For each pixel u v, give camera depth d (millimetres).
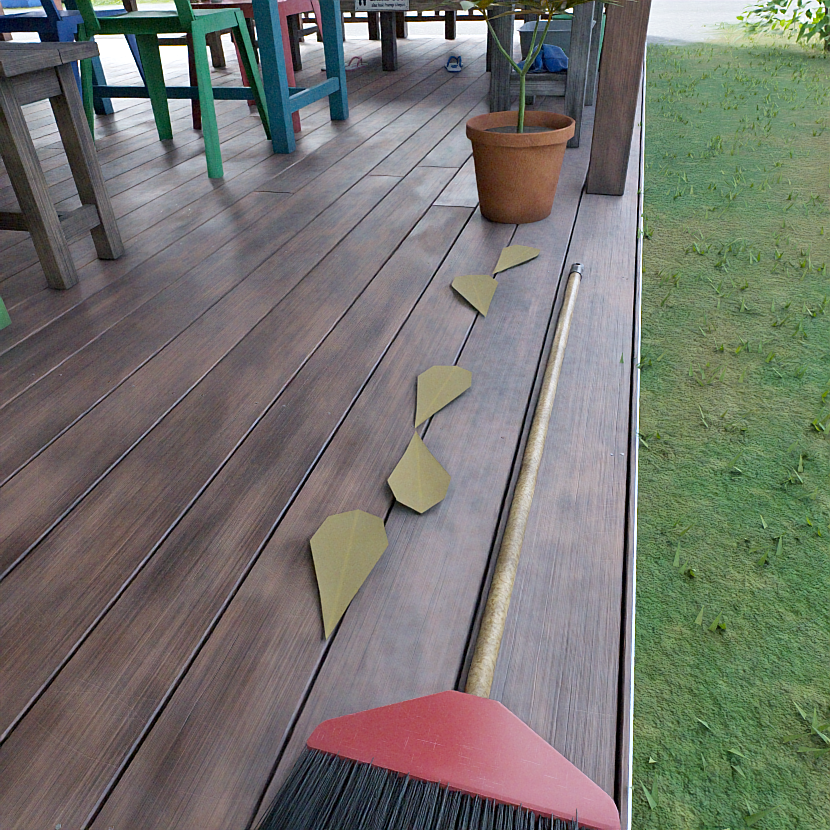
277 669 665
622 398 1031
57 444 988
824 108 2609
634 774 568
